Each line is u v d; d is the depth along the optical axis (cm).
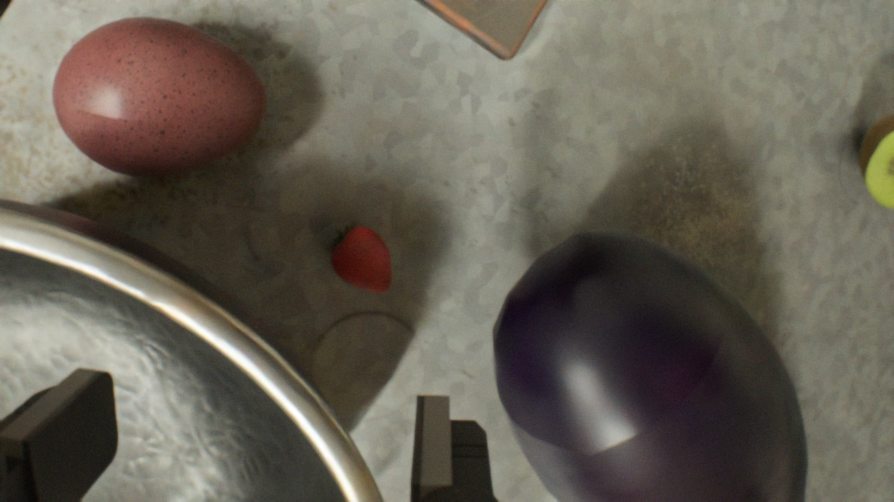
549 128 33.9
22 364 27.4
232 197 30.6
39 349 27.6
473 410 32.4
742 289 35.9
